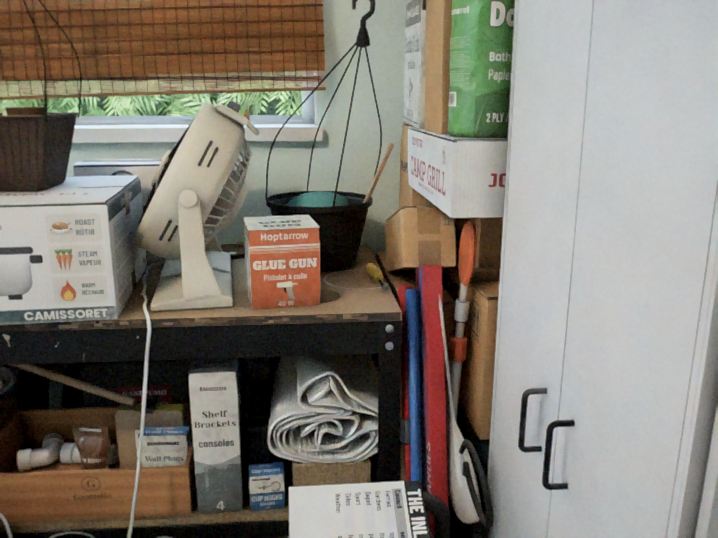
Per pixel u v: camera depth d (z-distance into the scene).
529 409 1.043
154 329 1.252
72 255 1.189
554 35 0.909
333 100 1.772
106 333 1.244
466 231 1.254
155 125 1.792
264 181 1.808
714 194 0.566
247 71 1.666
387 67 1.764
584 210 0.828
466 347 1.321
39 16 1.597
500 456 1.200
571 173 0.865
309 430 1.384
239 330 1.269
